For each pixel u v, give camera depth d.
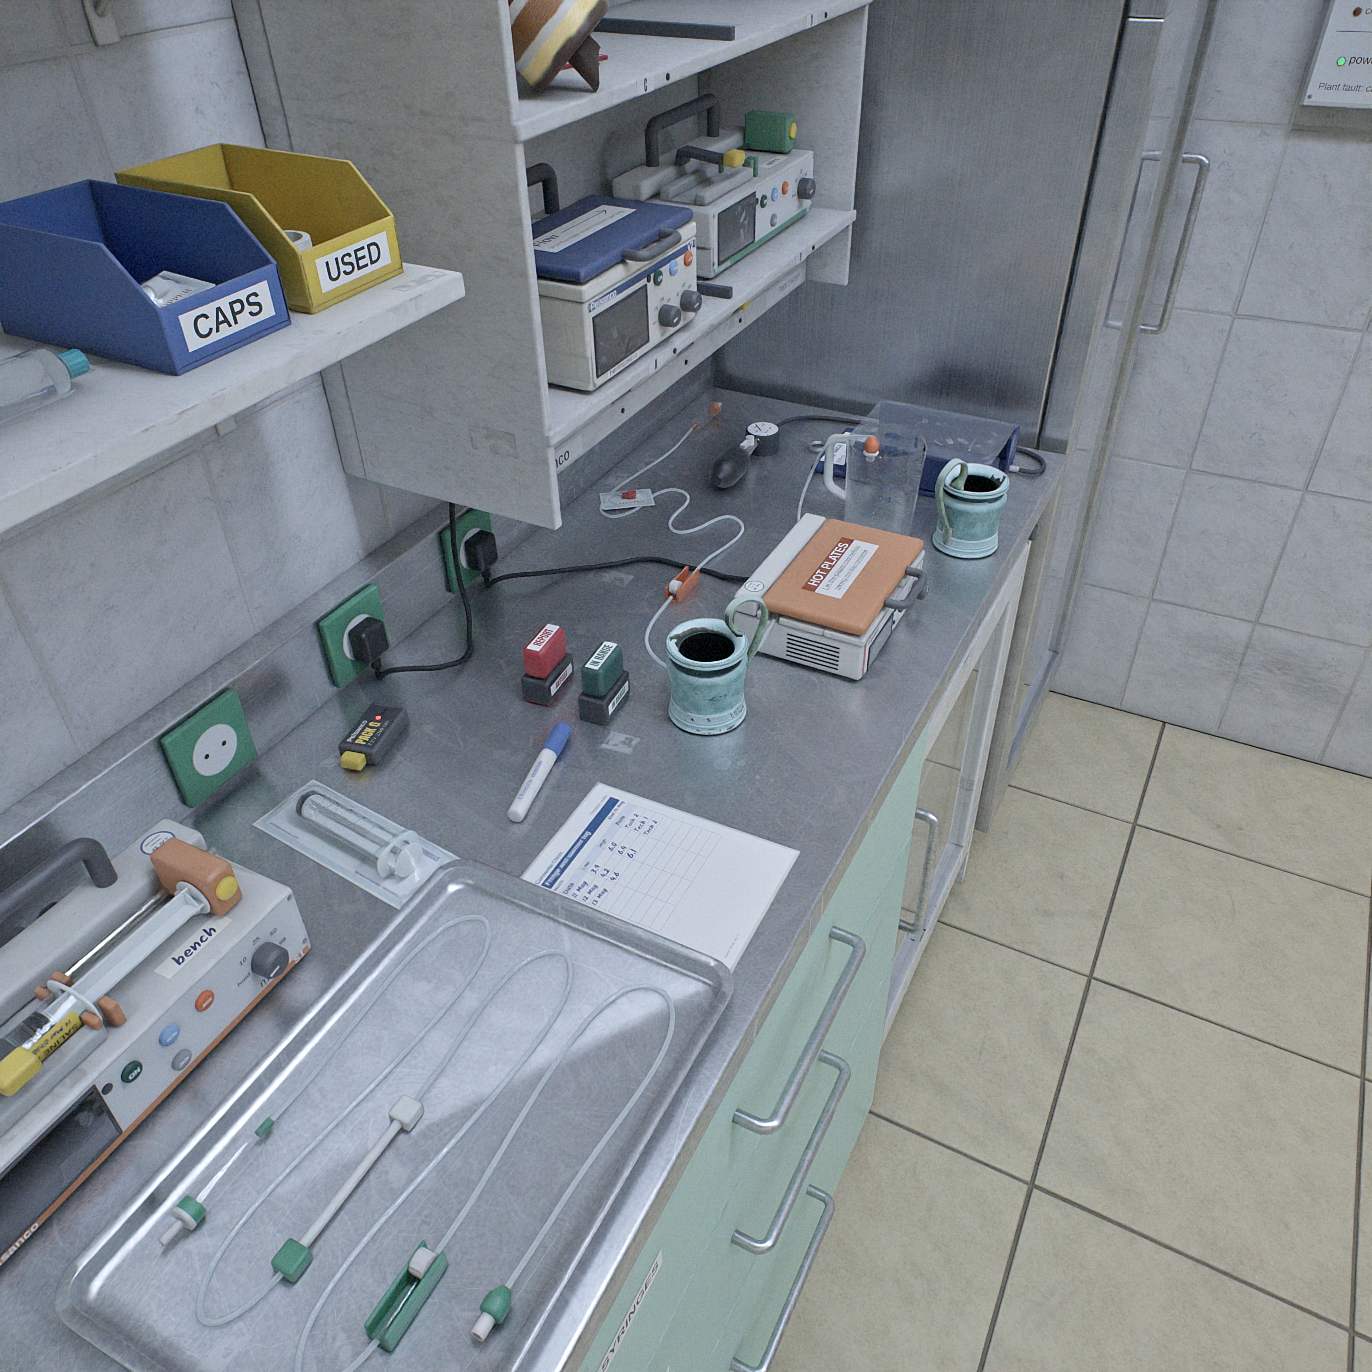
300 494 1.110
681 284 1.152
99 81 0.827
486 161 0.872
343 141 0.925
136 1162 0.783
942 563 1.373
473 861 0.967
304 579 1.147
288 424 1.071
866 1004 1.366
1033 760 2.418
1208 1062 1.839
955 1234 1.626
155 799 1.009
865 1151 1.726
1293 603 2.228
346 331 0.763
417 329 1.000
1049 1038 1.877
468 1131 0.791
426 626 1.287
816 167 1.504
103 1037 0.766
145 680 1.005
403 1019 0.865
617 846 1.006
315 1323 0.695
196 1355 0.683
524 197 0.879
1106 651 2.479
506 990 0.884
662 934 0.926
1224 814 2.281
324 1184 0.764
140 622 0.983
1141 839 2.230
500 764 1.098
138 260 0.804
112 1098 0.768
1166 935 2.042
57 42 0.794
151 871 0.861
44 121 0.799
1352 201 1.825
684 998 0.875
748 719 1.145
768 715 1.150
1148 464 2.208
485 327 0.962
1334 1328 1.528
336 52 0.881
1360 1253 1.603
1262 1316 1.539
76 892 0.846
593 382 1.053
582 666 1.115
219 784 1.061
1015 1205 1.658
